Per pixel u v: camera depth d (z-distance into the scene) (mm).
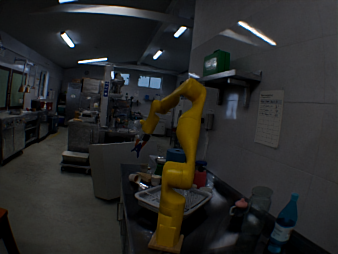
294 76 862
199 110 857
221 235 793
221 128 1570
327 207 561
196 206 943
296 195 621
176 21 3371
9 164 2993
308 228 624
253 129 1176
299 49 818
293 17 834
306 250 556
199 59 2144
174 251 652
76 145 3999
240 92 1353
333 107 620
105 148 2691
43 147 4737
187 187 661
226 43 1580
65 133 7179
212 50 1840
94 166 2759
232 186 1312
